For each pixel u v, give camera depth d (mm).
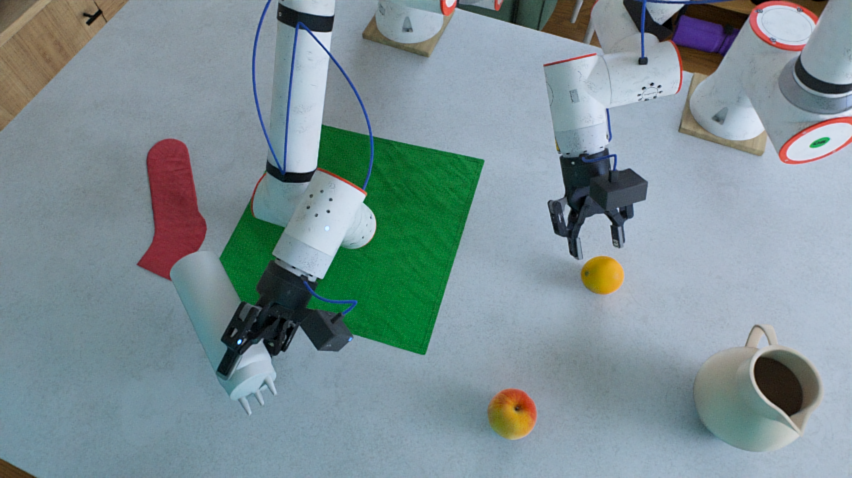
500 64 1229
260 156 1115
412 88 1197
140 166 1105
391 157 1110
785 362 771
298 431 864
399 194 1068
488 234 1026
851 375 899
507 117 1157
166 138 1138
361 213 862
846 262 994
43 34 1471
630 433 859
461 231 1029
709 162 1099
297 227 786
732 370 780
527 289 974
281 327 813
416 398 887
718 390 782
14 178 1094
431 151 1116
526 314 952
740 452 845
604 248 1011
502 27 1284
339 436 860
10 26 1378
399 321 947
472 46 1255
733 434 773
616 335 933
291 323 856
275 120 849
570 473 833
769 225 1031
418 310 956
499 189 1073
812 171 1087
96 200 1068
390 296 969
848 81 810
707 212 1045
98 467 842
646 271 989
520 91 1191
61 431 867
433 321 946
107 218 1049
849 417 868
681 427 862
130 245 1021
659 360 913
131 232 1034
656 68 831
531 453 846
